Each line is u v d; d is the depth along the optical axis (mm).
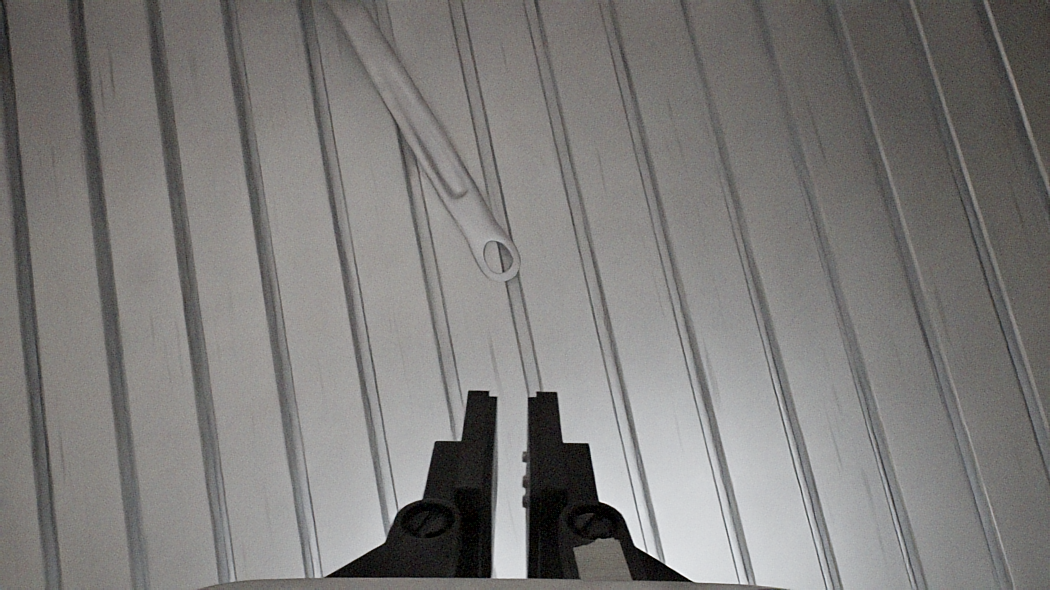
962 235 455
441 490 135
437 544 112
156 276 444
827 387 438
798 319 445
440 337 452
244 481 425
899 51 475
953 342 443
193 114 462
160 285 444
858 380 451
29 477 424
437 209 454
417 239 451
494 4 477
